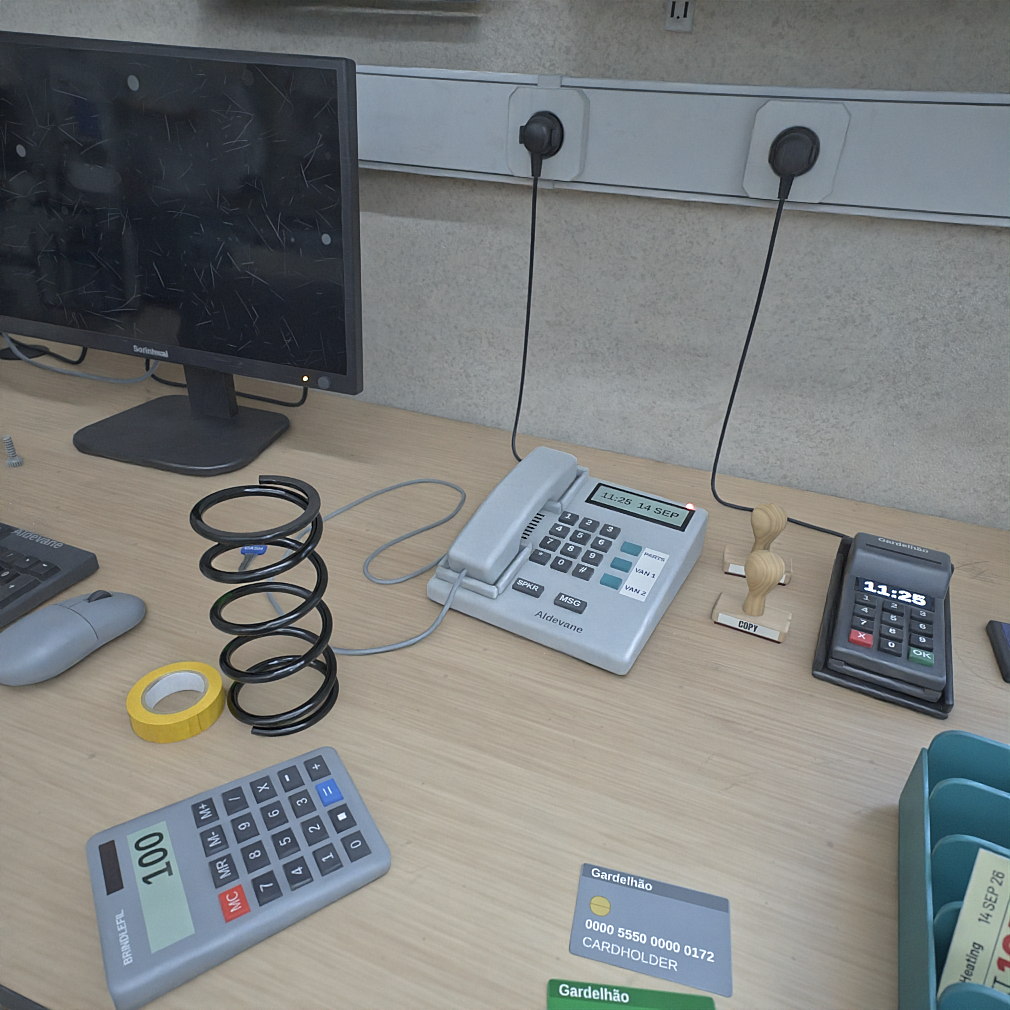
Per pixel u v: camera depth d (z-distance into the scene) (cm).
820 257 76.5
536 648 61.0
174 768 49.5
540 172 75.2
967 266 72.5
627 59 74.7
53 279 82.7
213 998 37.8
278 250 72.9
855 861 45.9
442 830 46.3
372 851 43.4
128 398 100.9
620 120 73.7
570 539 67.4
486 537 63.5
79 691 55.0
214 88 68.5
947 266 73.1
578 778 50.1
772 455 88.0
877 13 66.4
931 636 59.1
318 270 72.5
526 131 73.1
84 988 38.1
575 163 75.3
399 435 94.9
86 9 93.5
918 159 66.7
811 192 69.2
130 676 56.5
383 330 99.3
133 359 113.5
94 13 93.4
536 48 77.2
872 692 57.6
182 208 74.3
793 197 69.9
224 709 54.0
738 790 49.9
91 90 72.3
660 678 58.7
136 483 81.4
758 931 41.9
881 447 83.1
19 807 46.7
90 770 49.2
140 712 51.1
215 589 66.0
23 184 78.9
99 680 56.0
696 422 89.4
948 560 65.5
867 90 66.1
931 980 35.1
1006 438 78.3
